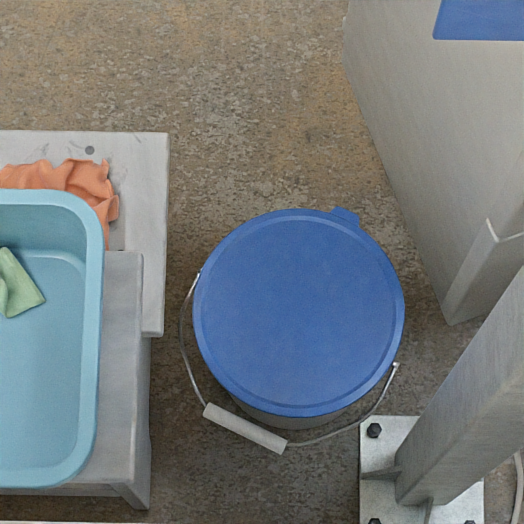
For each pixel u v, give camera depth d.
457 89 1.318
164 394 1.717
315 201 1.773
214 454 1.700
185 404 1.714
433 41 1.342
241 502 1.687
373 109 1.723
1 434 1.203
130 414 1.209
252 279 1.523
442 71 1.348
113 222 1.508
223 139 1.792
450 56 1.303
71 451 1.092
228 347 1.505
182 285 1.748
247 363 1.501
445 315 1.722
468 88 1.281
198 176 1.781
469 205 1.426
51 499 1.688
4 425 1.205
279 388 1.495
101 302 1.123
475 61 1.230
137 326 1.227
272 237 1.533
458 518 1.674
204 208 1.771
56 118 1.799
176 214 1.770
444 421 1.217
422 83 1.440
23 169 1.511
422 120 1.496
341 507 1.685
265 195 1.775
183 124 1.797
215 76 1.812
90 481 1.199
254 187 1.777
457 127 1.366
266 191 1.776
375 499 1.679
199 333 1.507
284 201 1.773
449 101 1.361
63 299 1.230
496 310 0.946
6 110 1.802
